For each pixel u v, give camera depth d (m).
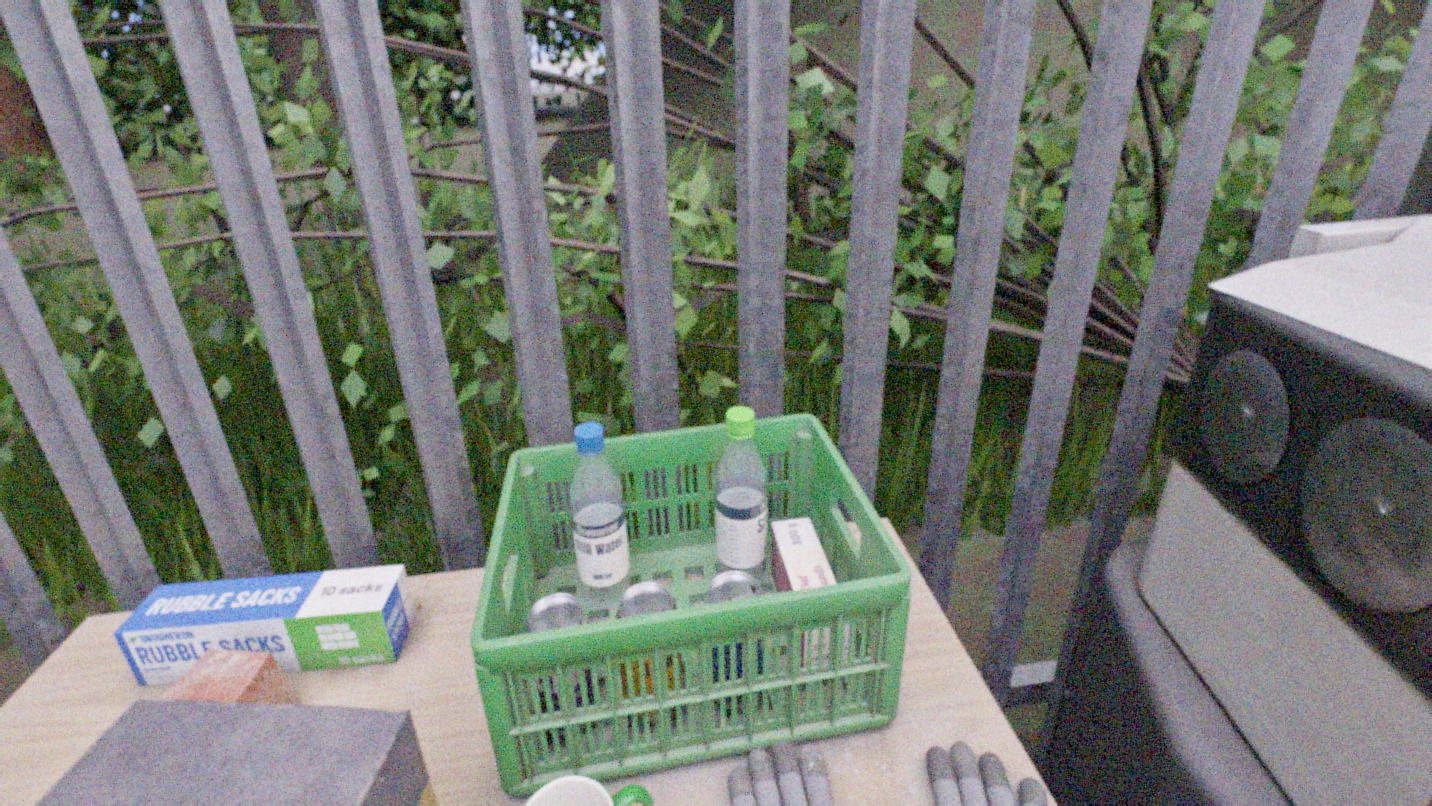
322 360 0.798
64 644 0.779
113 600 1.881
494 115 0.711
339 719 0.427
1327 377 0.532
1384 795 0.490
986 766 0.573
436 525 0.904
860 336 0.867
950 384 0.912
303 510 2.167
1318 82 0.809
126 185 0.698
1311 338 0.553
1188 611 0.711
